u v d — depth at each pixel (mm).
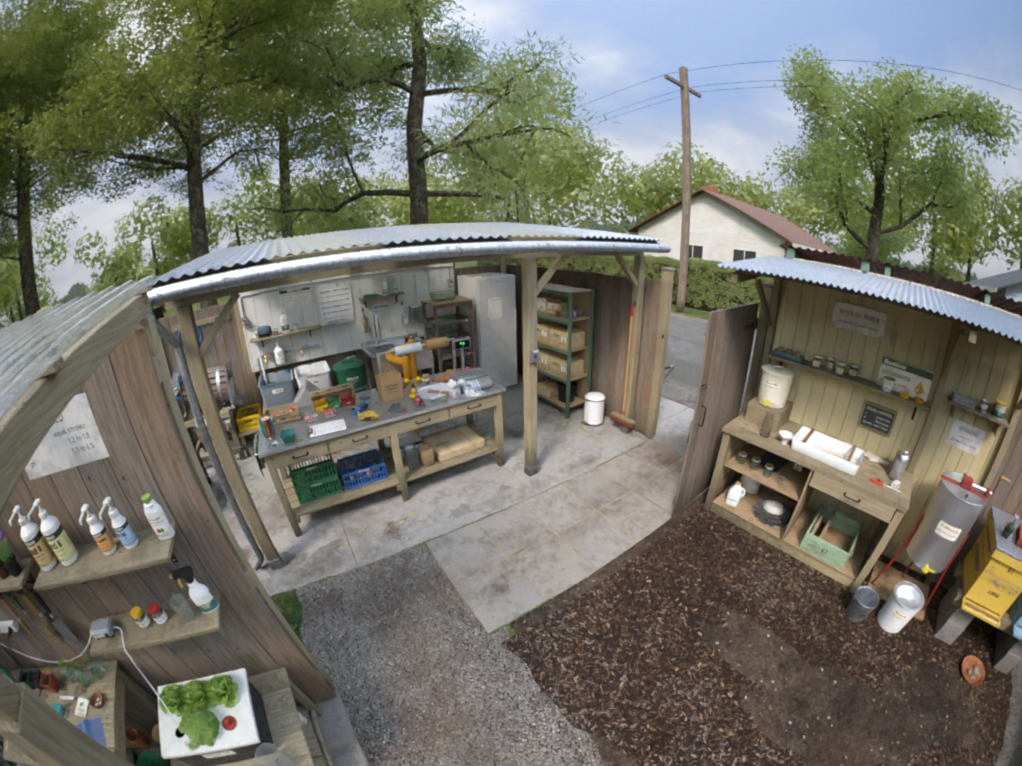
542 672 1808
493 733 1449
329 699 1529
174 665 947
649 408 4206
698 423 2671
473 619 2173
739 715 1364
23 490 505
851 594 1903
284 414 2861
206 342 1793
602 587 2396
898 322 1862
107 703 537
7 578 369
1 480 156
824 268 2092
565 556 2694
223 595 1065
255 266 1657
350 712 1478
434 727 1463
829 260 2572
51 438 583
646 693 1618
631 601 2260
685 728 1371
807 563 2281
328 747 1248
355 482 3119
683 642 1903
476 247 2344
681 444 4138
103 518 736
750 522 2704
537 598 2333
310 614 2082
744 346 2859
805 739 1086
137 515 820
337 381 4446
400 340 5197
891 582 1840
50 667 473
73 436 640
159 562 750
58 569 543
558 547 2786
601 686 1696
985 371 1314
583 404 5221
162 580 900
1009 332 805
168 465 872
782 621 1882
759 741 1179
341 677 1682
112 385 711
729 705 1439
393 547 2766
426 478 3661
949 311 1110
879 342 2021
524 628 2109
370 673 1740
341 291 4546
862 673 1312
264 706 1052
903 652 1294
